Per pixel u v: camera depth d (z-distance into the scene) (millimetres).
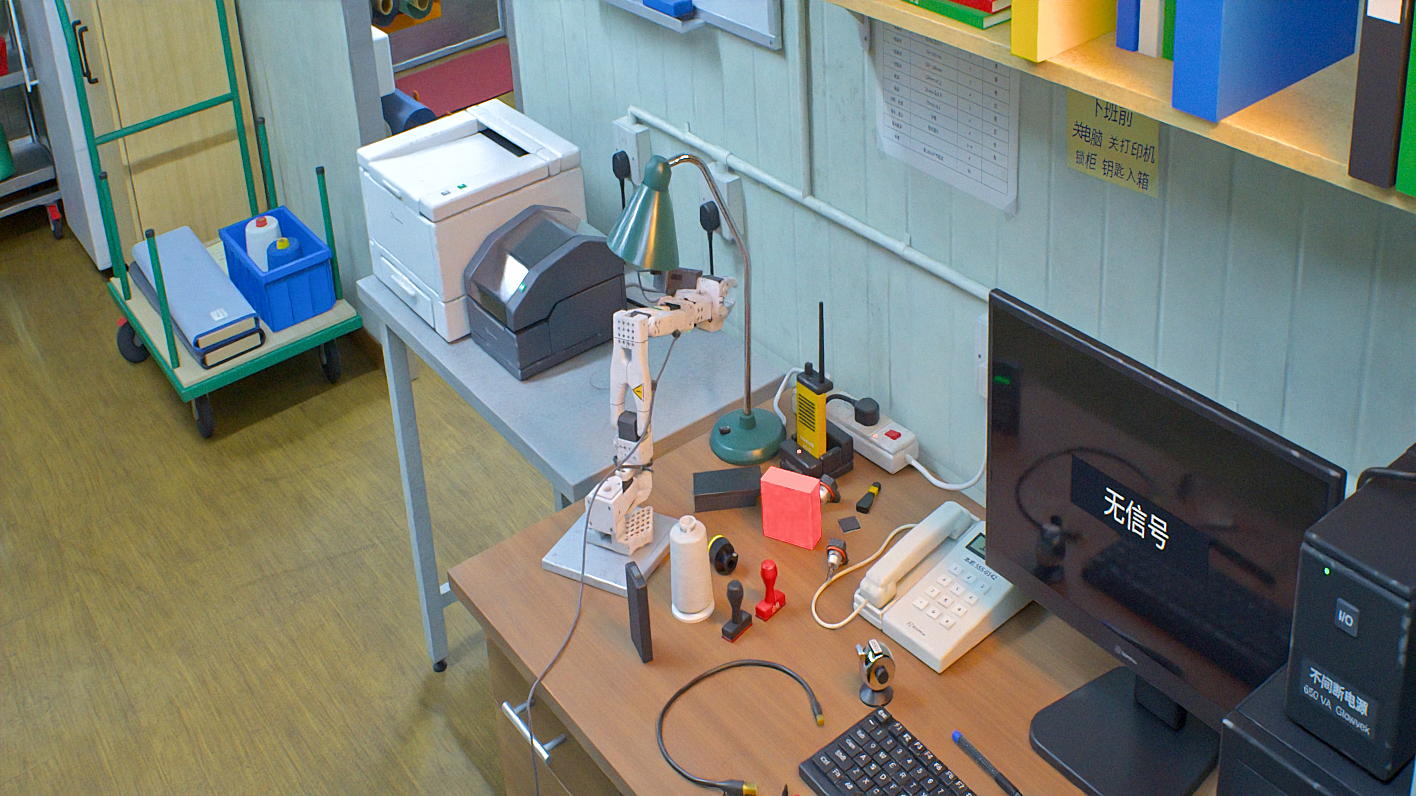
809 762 1785
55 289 5185
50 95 5145
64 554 3839
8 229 5676
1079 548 1750
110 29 4608
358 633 3470
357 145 4201
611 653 2007
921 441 2325
